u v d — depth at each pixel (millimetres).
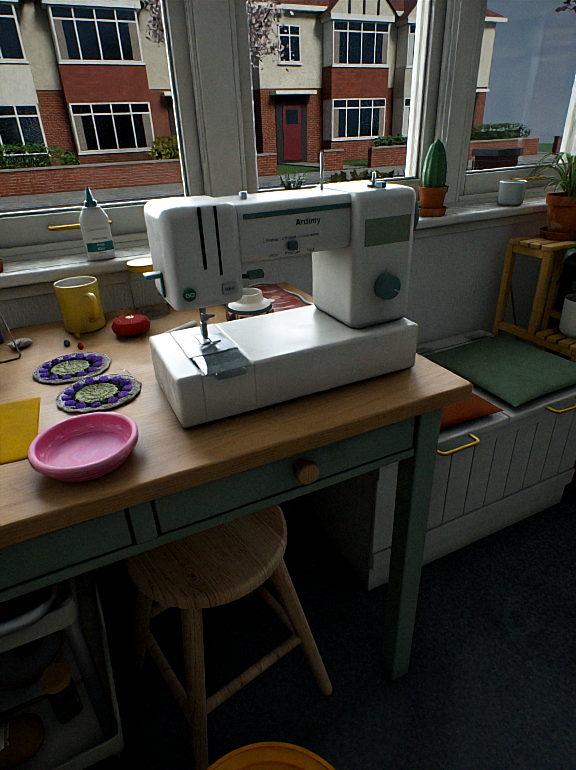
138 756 954
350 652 1127
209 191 1220
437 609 1218
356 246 665
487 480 1289
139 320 933
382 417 667
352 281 690
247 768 683
